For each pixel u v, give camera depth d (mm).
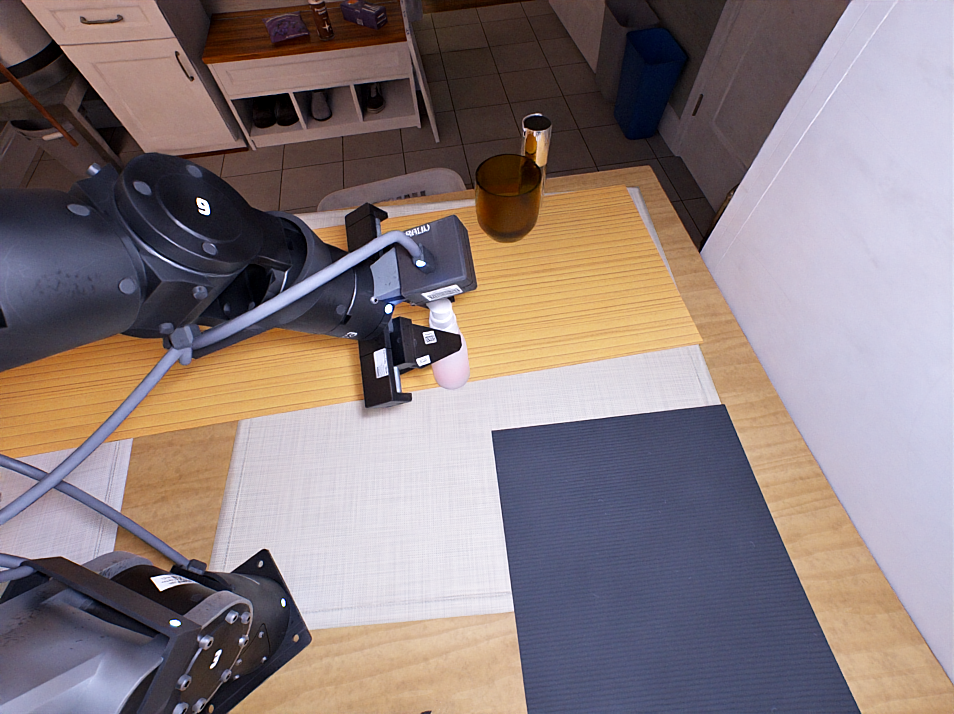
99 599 232
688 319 508
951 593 334
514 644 362
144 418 470
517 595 375
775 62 1560
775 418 449
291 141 2371
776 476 421
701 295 527
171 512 423
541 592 376
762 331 474
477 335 507
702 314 514
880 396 356
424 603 378
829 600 371
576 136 2324
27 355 151
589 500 412
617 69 2294
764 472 423
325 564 395
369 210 328
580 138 2314
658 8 2186
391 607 377
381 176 2217
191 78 1942
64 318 153
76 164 2211
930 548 341
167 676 223
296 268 239
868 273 348
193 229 189
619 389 470
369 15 1989
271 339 513
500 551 396
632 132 2252
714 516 401
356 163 2275
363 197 1812
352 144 2354
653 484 417
